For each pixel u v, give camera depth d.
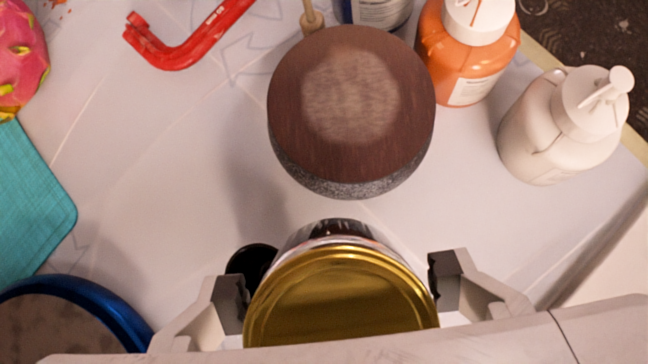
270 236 0.340
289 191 0.344
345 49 0.281
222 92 0.364
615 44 1.077
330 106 0.274
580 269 0.313
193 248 0.344
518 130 0.280
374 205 0.337
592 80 0.227
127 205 0.355
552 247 0.318
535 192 0.327
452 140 0.340
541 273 0.316
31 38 0.329
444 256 0.157
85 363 0.116
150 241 0.348
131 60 0.379
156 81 0.372
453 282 0.149
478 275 0.145
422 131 0.272
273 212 0.343
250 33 0.371
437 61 0.280
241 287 0.161
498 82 0.344
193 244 0.344
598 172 0.324
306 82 0.278
